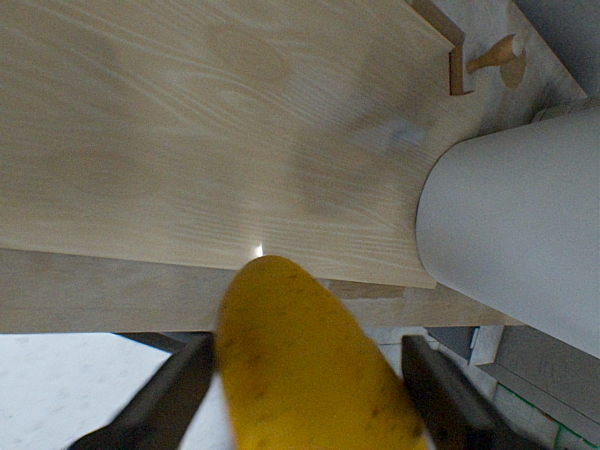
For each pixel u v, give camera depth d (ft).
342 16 0.816
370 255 1.042
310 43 0.783
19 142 0.537
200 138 0.690
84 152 0.587
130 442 0.176
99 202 0.614
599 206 0.577
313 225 0.896
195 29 0.644
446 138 1.132
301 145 0.825
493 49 0.900
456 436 0.181
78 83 0.563
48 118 0.550
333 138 0.874
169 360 0.265
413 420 0.242
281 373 0.235
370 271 1.057
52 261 0.600
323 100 0.834
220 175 0.729
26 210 0.559
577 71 1.598
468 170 0.927
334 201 0.919
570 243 0.620
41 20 0.522
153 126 0.638
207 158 0.706
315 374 0.234
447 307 1.369
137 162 0.635
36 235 0.573
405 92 0.983
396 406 0.235
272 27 0.726
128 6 0.579
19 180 0.546
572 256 0.619
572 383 3.673
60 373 1.137
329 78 0.831
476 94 1.174
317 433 0.209
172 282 0.726
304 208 0.869
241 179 0.757
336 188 0.914
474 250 0.869
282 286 0.298
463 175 0.936
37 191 0.562
